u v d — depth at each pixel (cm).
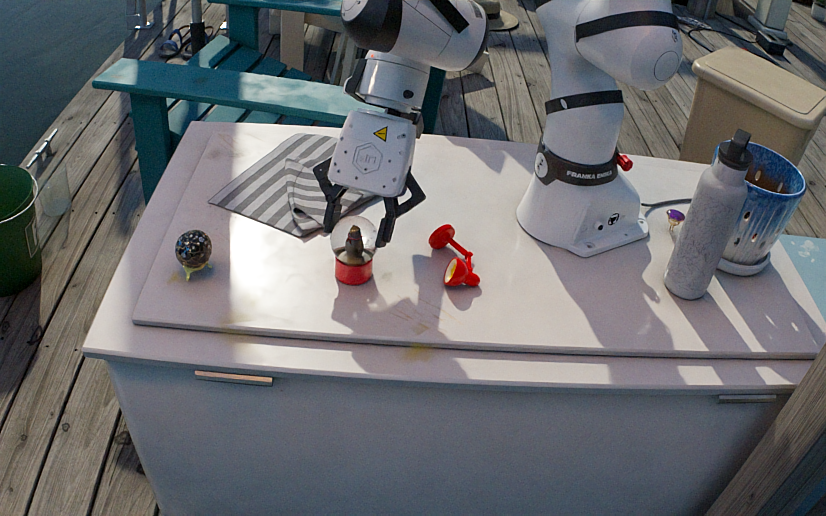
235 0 192.7
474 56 79.7
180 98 144.4
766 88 188.6
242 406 90.0
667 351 89.7
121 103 250.6
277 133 126.3
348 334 87.1
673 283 97.7
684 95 304.9
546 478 101.6
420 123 100.4
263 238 100.1
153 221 103.0
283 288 92.3
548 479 101.8
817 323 98.6
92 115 242.3
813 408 77.8
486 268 99.5
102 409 142.3
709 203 87.9
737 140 82.5
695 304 97.5
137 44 296.3
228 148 118.4
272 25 308.2
